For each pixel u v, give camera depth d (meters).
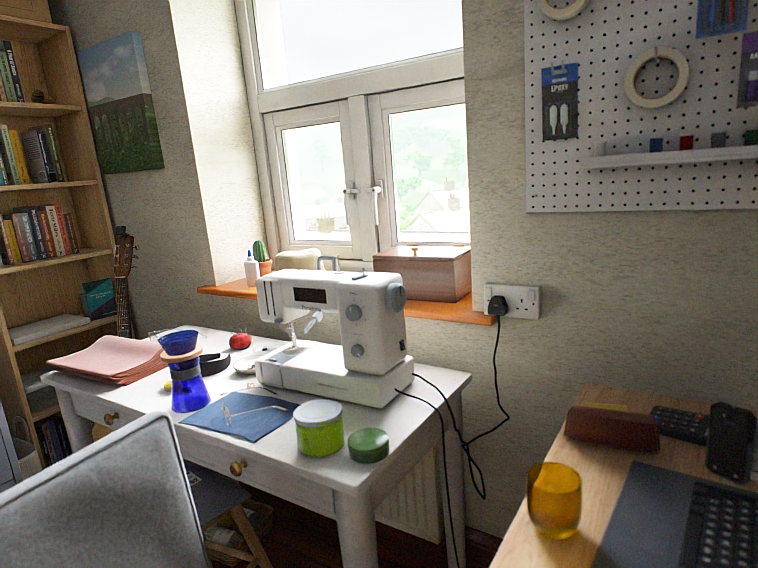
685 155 0.921
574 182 1.129
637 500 0.757
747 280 1.015
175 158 1.911
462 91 1.559
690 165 1.002
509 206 1.246
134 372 1.386
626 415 0.883
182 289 2.096
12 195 2.116
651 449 0.890
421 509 1.527
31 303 2.202
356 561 0.938
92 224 2.273
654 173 1.039
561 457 0.904
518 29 1.134
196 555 0.910
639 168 1.052
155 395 1.288
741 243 1.005
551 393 1.308
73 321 2.157
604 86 1.050
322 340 1.720
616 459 0.886
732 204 0.980
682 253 1.066
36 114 2.108
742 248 1.007
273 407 1.163
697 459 0.867
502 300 1.261
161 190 2.008
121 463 0.787
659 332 1.129
